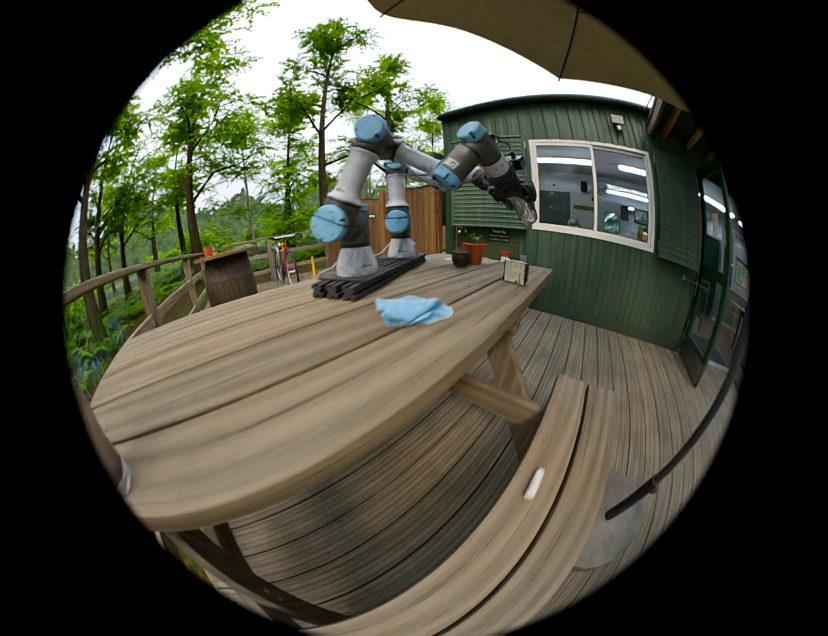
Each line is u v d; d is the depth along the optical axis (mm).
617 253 1413
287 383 241
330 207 424
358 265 587
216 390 204
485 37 388
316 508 518
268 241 3983
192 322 419
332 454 155
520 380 610
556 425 423
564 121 1277
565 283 1954
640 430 531
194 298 1955
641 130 603
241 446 138
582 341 1534
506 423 920
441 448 833
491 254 2529
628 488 266
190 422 138
